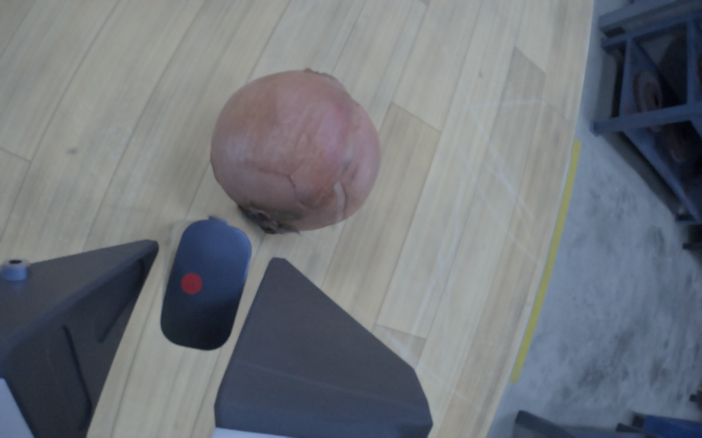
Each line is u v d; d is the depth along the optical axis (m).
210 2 0.196
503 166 0.286
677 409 2.244
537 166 0.303
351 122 0.151
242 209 0.169
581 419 1.648
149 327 0.186
